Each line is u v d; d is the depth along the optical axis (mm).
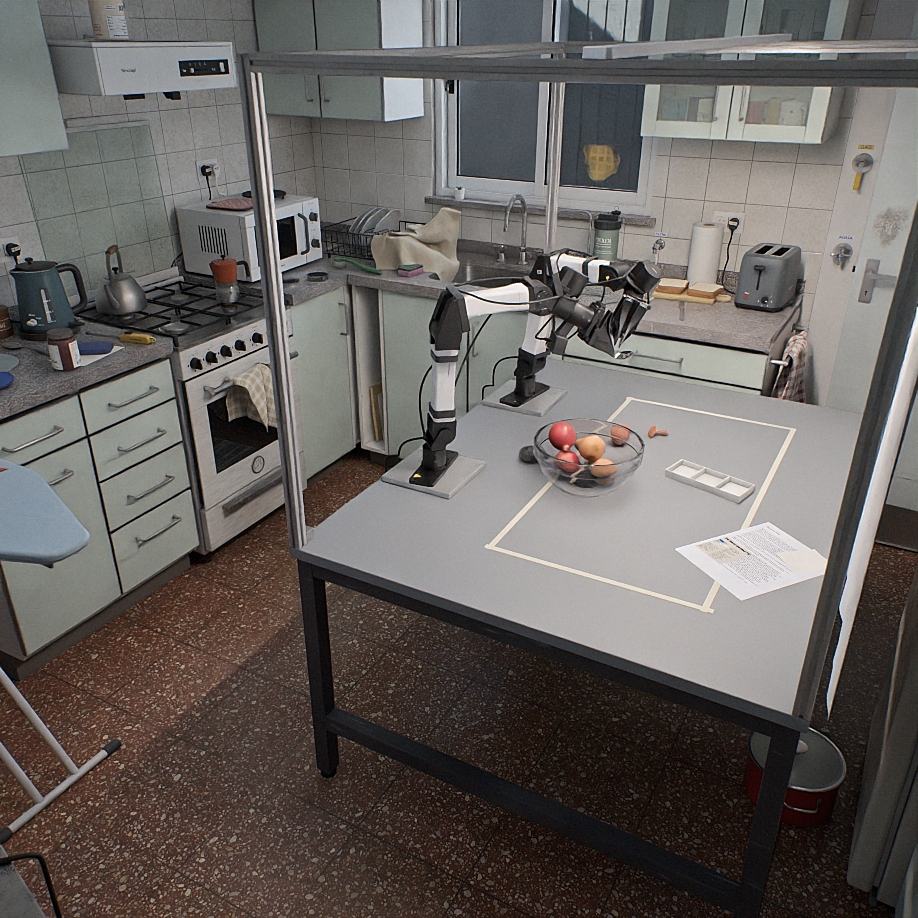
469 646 2737
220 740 2381
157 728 2423
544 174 3522
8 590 2409
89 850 2073
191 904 1944
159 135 3213
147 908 1937
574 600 1755
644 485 2198
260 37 3506
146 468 2751
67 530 1756
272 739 2383
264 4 3436
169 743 2373
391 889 1973
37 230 2869
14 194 2774
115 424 2605
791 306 3014
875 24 2751
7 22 2311
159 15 3104
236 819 2146
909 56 2636
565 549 1927
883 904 1951
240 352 2979
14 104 2372
